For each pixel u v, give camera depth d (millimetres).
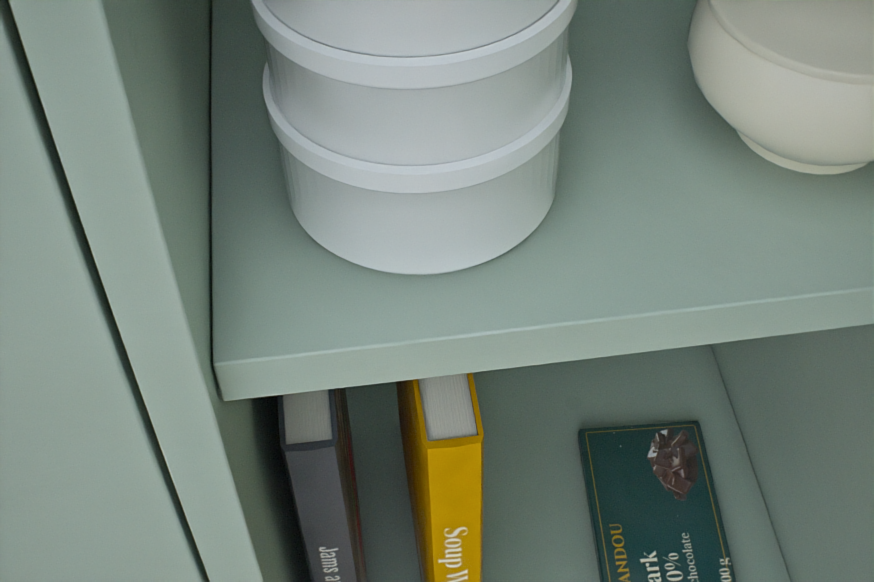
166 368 318
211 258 373
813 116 345
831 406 587
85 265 286
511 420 751
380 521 707
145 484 358
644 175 384
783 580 673
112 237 279
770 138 359
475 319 347
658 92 411
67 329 302
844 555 588
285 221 375
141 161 263
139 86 268
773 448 682
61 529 371
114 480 355
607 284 354
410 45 292
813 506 626
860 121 343
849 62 336
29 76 249
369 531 702
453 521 480
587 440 728
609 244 365
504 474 726
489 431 746
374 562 689
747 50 348
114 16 244
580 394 763
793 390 639
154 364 316
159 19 311
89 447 341
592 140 396
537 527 701
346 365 346
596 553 685
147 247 283
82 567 390
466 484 460
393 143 317
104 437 338
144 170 266
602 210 374
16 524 366
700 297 350
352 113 312
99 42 238
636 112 404
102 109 251
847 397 565
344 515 475
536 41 304
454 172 322
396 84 299
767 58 343
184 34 364
